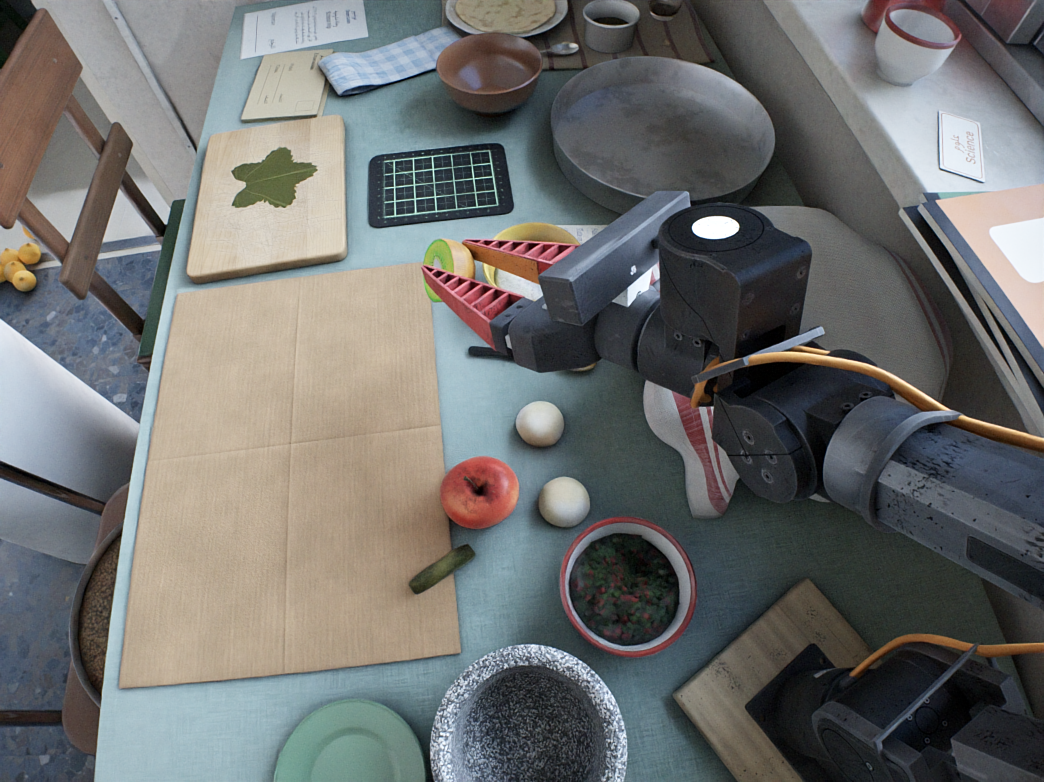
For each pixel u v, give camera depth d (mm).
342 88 804
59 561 1232
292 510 525
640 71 805
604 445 557
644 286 366
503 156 747
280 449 554
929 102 454
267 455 551
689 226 299
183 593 489
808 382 277
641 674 461
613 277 331
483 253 494
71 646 713
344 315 628
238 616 480
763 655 451
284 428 565
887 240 628
